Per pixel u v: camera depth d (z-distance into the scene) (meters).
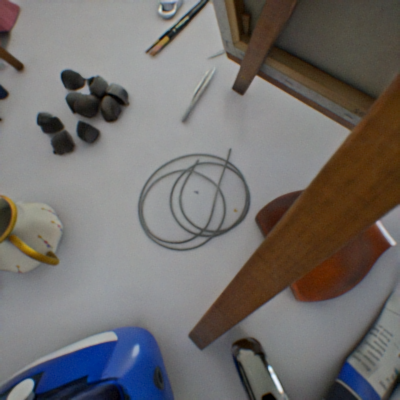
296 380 0.240
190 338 0.249
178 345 0.258
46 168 0.355
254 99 0.383
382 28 0.186
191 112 0.380
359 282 0.253
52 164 0.357
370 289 0.268
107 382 0.179
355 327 0.255
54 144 0.346
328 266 0.270
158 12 0.472
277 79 0.308
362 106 0.248
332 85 0.260
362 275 0.255
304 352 0.249
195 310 0.270
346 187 0.067
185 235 0.303
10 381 0.214
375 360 0.227
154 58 0.433
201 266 0.288
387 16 0.177
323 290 0.258
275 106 0.375
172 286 0.281
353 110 0.259
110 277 0.289
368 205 0.065
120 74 0.421
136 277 0.286
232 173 0.333
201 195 0.323
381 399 0.231
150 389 0.187
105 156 0.356
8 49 0.465
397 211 0.300
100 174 0.346
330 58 0.245
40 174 0.351
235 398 0.237
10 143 0.375
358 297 0.266
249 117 0.370
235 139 0.355
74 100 0.376
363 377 0.225
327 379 0.239
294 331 0.257
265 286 0.116
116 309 0.274
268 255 0.103
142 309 0.274
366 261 0.261
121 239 0.307
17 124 0.390
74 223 0.319
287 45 0.272
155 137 0.365
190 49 0.437
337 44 0.226
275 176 0.328
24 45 0.467
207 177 0.330
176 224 0.308
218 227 0.300
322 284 0.262
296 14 0.230
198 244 0.299
